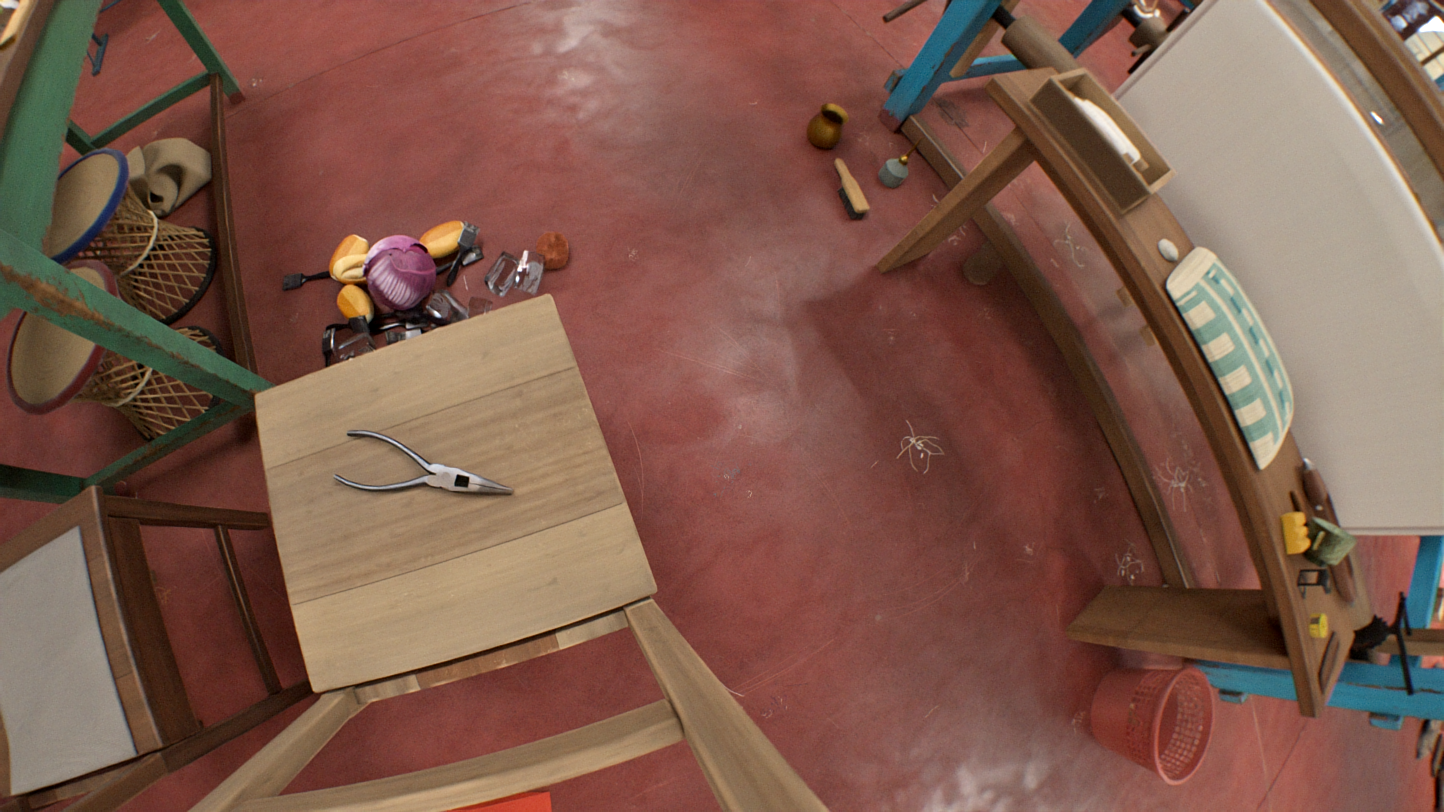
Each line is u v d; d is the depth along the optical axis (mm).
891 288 1077
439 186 1164
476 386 542
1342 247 324
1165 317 478
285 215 1154
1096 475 937
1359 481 363
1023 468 948
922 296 1072
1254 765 650
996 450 962
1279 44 299
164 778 772
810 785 783
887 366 1021
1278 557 360
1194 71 460
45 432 996
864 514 931
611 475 514
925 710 812
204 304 1086
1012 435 971
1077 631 800
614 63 1294
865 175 1178
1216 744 696
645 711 271
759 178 1166
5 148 364
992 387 1005
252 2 1497
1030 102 562
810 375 1016
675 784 795
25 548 485
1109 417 917
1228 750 683
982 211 1081
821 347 1034
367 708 837
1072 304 1074
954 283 1084
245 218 1158
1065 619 844
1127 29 1623
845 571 901
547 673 859
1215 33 389
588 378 1017
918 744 793
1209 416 446
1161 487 919
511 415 533
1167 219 514
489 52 1317
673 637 360
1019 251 1027
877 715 816
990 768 763
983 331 1047
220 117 1111
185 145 1137
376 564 489
